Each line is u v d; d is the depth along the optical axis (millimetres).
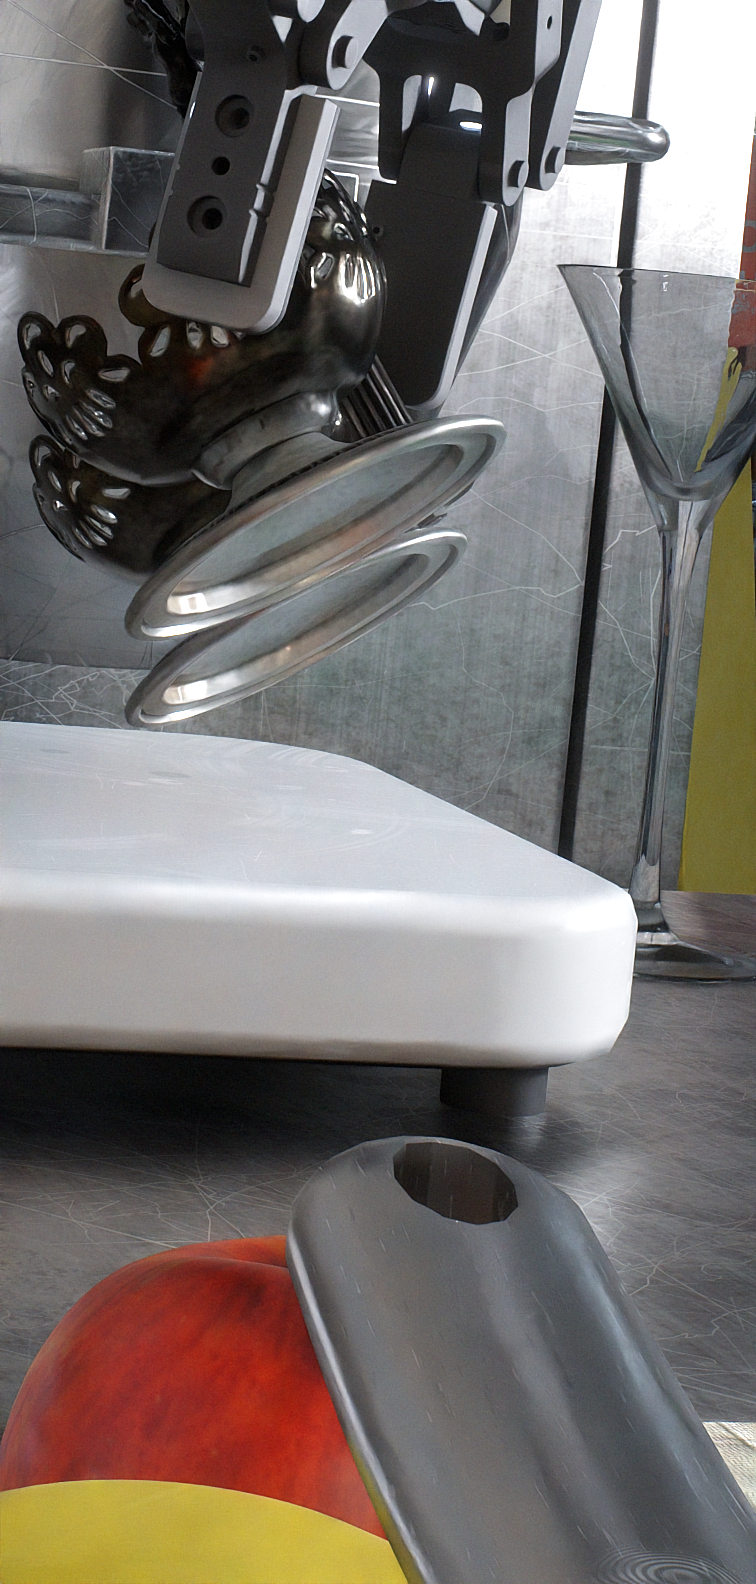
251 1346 376
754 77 1207
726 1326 633
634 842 1198
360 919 762
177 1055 757
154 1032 750
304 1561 305
